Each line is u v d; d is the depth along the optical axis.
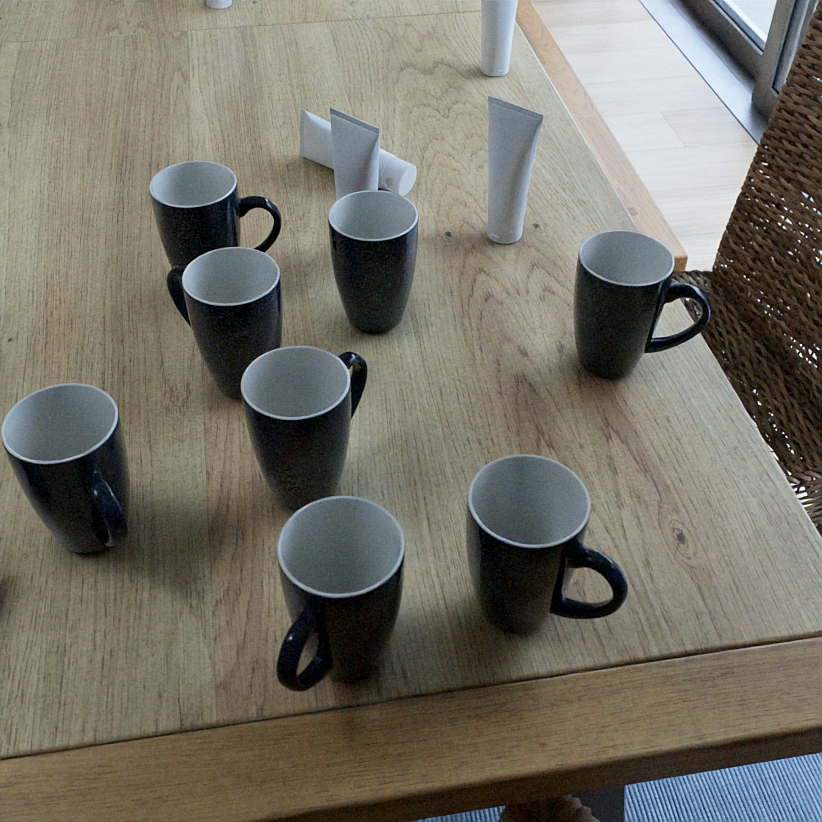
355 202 0.960
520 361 0.966
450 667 0.728
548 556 0.662
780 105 1.351
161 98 1.338
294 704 0.706
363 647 0.673
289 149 1.246
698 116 2.822
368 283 0.933
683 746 0.685
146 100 1.334
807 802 1.412
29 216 1.138
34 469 0.710
